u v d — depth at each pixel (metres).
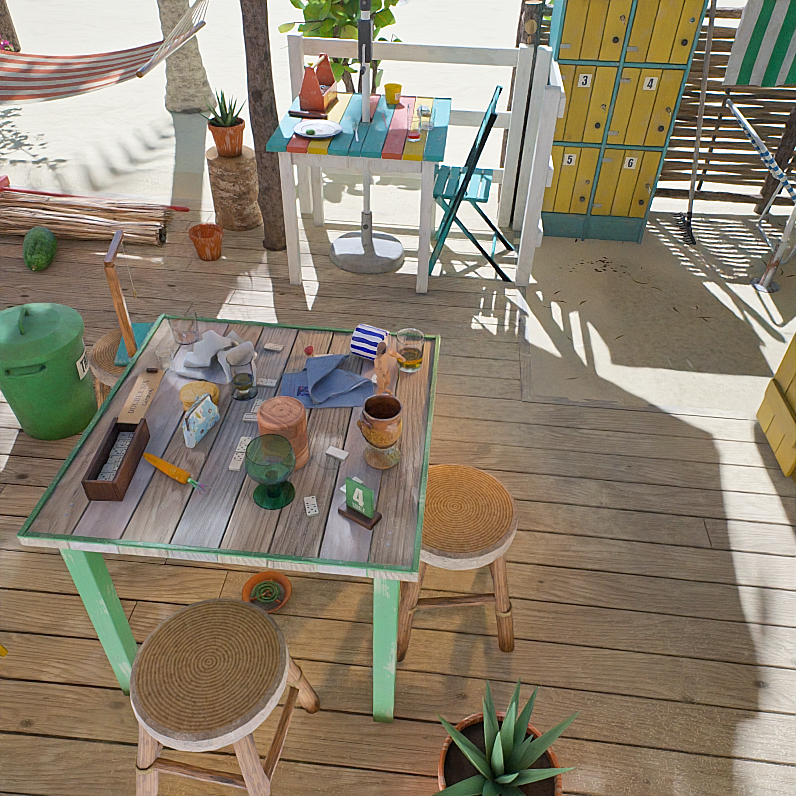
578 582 2.321
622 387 3.107
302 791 1.819
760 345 3.371
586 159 3.833
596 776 1.866
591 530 2.488
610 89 3.598
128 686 1.960
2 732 1.923
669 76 3.536
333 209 4.370
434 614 2.215
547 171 3.331
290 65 3.783
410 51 3.747
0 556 2.348
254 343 2.036
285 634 2.151
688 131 4.194
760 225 4.283
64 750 1.885
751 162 4.282
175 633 1.639
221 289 3.633
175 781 1.832
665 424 2.925
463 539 1.865
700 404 3.028
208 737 1.469
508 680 2.060
